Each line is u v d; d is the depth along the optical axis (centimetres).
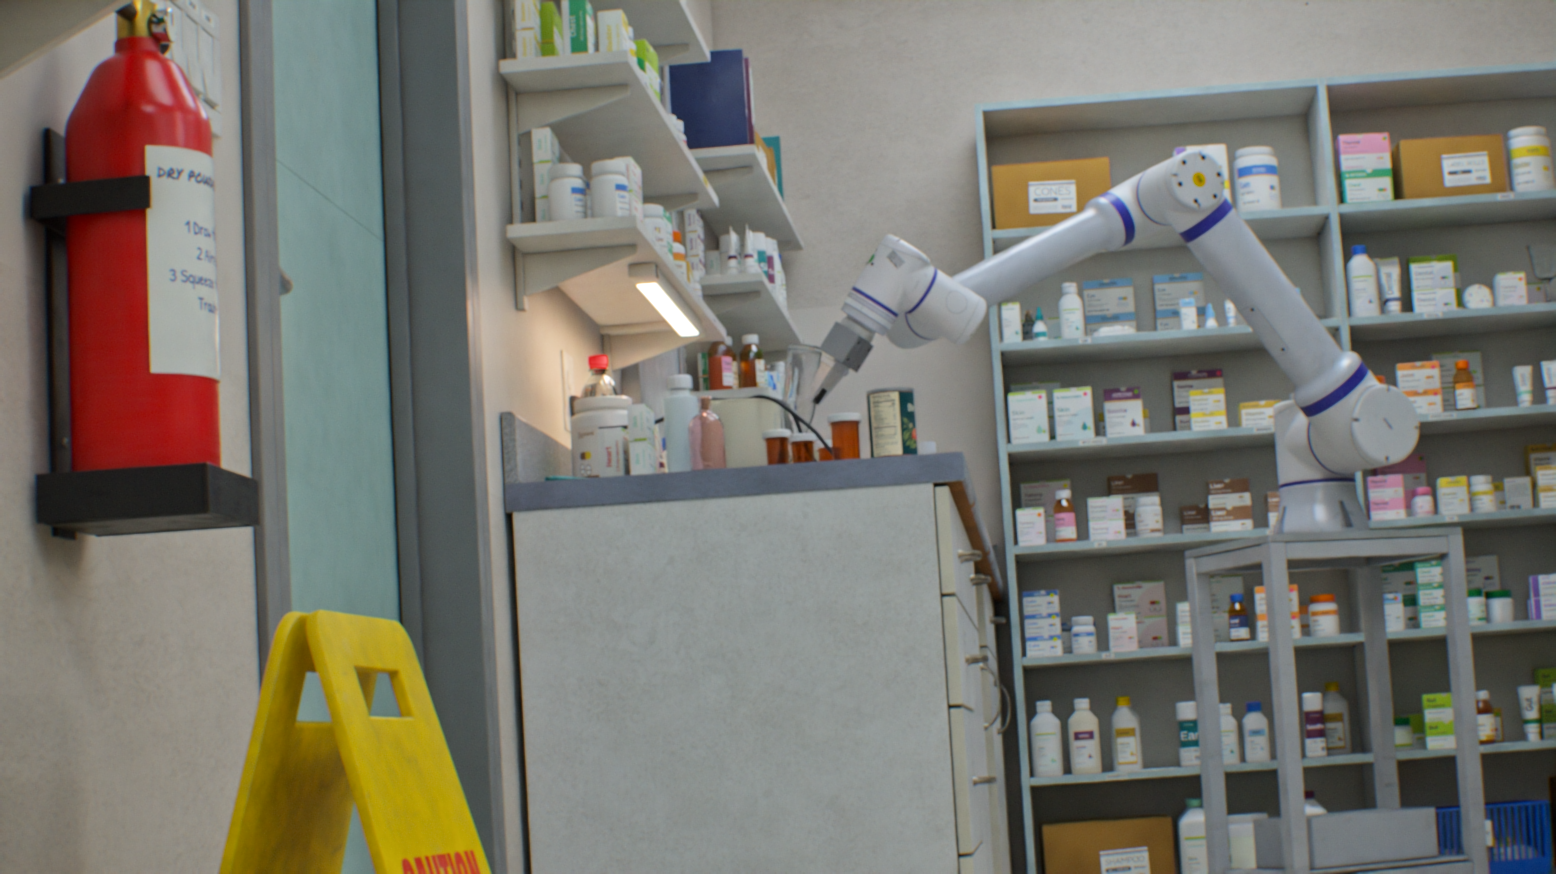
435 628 343.2
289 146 305.9
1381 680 561.6
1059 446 627.0
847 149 672.2
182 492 191.0
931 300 496.2
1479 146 629.4
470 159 356.5
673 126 424.6
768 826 359.6
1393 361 651.1
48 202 194.7
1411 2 663.7
